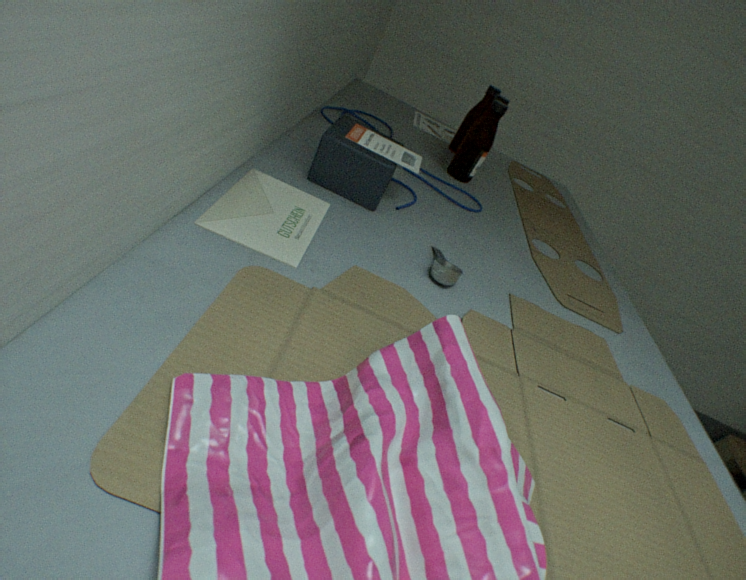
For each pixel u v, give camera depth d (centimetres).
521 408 42.2
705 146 129.9
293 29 51.3
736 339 166.3
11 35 18.1
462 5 120.5
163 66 29.5
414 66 131.5
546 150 138.7
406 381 31.5
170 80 31.1
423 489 25.2
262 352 34.2
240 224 45.8
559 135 135.4
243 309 36.8
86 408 25.9
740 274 151.0
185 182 41.7
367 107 100.1
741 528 42.9
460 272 53.8
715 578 36.2
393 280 50.3
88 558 20.9
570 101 129.4
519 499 24.3
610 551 33.7
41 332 28.3
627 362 59.2
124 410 26.5
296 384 33.0
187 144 38.4
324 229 52.4
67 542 21.0
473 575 22.9
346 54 89.4
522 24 120.5
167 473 24.7
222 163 49.0
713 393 183.4
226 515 22.6
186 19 29.6
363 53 110.3
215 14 32.9
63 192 25.6
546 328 56.3
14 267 24.6
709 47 116.1
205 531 21.3
